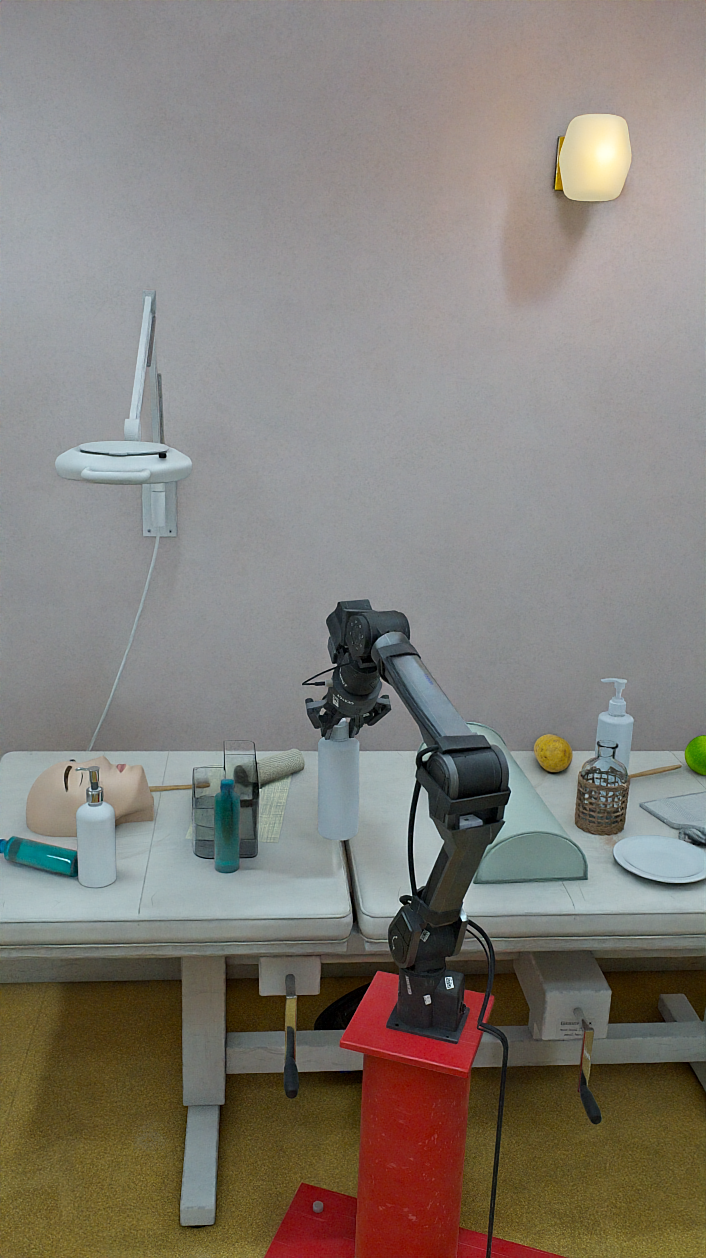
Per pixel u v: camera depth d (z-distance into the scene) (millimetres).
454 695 2480
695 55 2149
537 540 2396
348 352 2251
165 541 2328
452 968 2662
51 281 2166
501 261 2226
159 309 2197
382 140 2144
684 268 2260
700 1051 2206
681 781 2232
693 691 2527
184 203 2146
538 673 2482
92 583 2340
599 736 2121
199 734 2456
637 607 2458
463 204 2190
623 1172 2070
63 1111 2173
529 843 1790
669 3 2119
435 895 1403
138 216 2146
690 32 2136
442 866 1379
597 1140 2148
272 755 2168
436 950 1471
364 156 2150
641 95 2161
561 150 2083
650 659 2496
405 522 2360
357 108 2125
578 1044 2177
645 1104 2251
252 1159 2069
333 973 2639
